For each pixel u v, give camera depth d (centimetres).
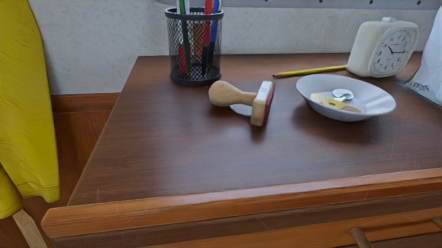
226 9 43.5
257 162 20.1
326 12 46.7
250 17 44.9
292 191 15.5
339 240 21.9
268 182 18.1
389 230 22.4
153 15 42.1
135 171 18.7
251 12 44.5
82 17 40.6
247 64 42.4
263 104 23.4
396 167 20.0
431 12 50.2
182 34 30.6
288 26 47.0
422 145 22.9
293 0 44.1
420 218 22.1
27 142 41.5
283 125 25.2
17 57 37.6
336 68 40.4
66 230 13.5
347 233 21.4
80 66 44.8
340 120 25.9
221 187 17.6
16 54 37.4
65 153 54.6
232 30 45.7
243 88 33.2
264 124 24.7
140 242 15.2
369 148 22.2
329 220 17.4
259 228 16.5
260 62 43.6
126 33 43.0
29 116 40.5
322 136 23.7
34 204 61.4
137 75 36.2
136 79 34.9
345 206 16.8
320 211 16.6
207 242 18.6
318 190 15.6
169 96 30.4
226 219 15.5
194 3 41.8
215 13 31.8
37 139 42.4
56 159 45.8
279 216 16.1
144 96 30.1
